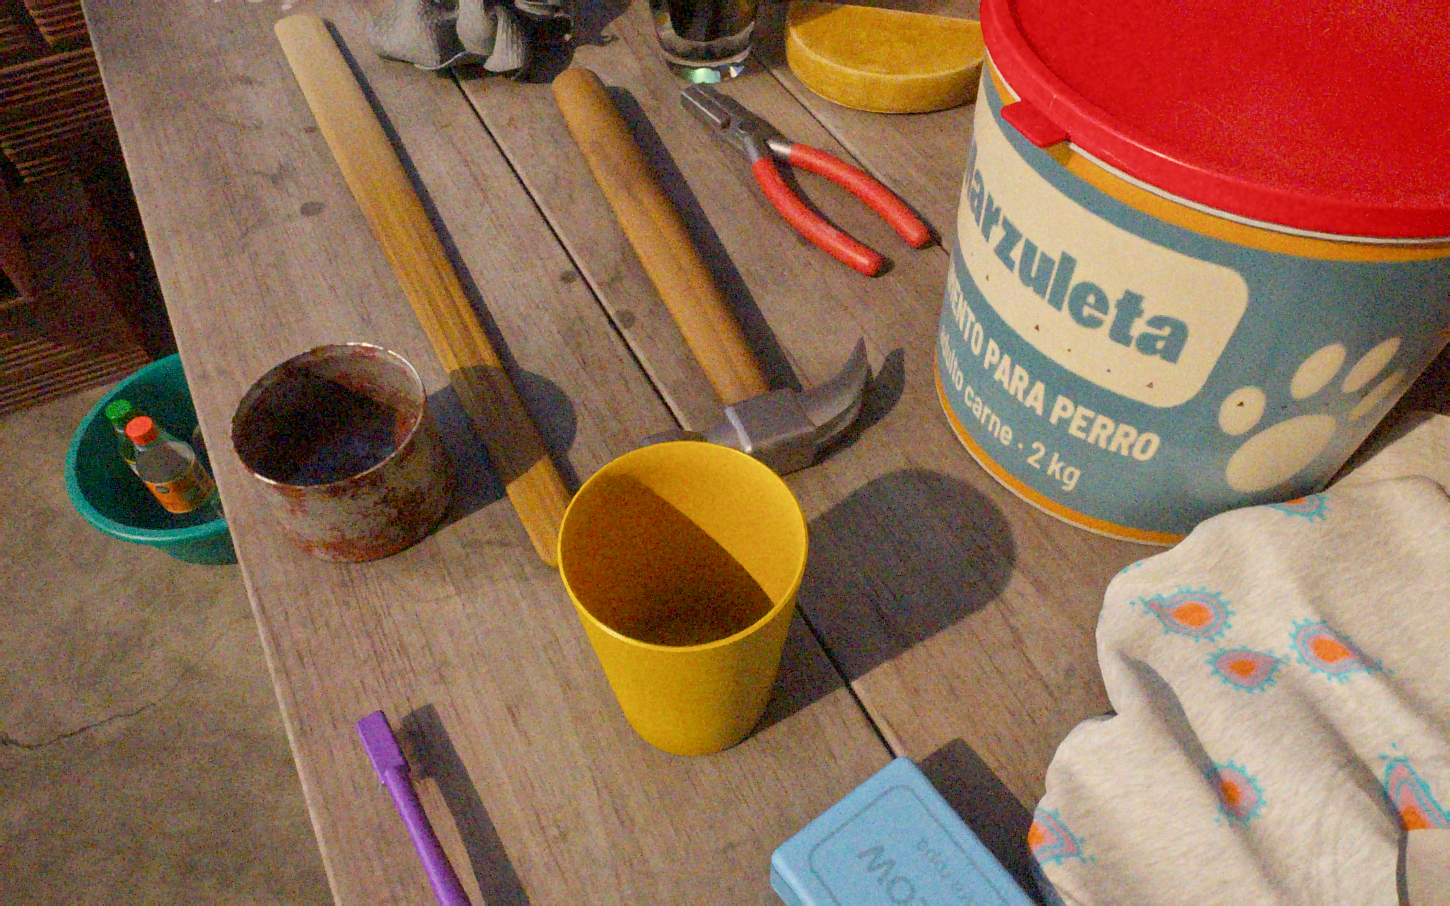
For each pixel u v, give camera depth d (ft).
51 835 3.938
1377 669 1.251
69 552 4.707
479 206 1.887
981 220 1.273
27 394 5.173
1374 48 1.088
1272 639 1.315
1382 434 1.518
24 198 5.224
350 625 1.367
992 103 1.178
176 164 1.968
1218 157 0.977
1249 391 1.149
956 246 1.408
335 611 1.379
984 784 1.232
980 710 1.288
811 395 1.494
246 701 4.265
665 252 1.692
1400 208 0.918
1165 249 1.045
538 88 2.111
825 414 1.476
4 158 5.301
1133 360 1.171
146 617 4.504
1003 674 1.318
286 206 1.890
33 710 4.246
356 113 2.016
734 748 1.262
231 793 4.032
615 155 1.846
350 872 1.175
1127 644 1.292
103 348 5.173
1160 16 1.128
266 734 4.178
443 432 1.565
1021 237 1.191
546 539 1.414
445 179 1.936
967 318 1.390
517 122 2.041
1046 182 1.110
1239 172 0.947
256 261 1.800
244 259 1.804
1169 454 1.263
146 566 4.662
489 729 1.278
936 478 1.506
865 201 1.861
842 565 1.417
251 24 2.268
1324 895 1.122
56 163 5.408
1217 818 1.132
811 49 2.038
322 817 1.213
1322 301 1.030
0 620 4.498
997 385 1.374
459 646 1.347
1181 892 1.142
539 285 1.760
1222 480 1.289
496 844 1.193
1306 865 1.139
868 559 1.423
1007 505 1.477
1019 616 1.368
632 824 1.206
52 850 3.903
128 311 5.287
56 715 4.232
